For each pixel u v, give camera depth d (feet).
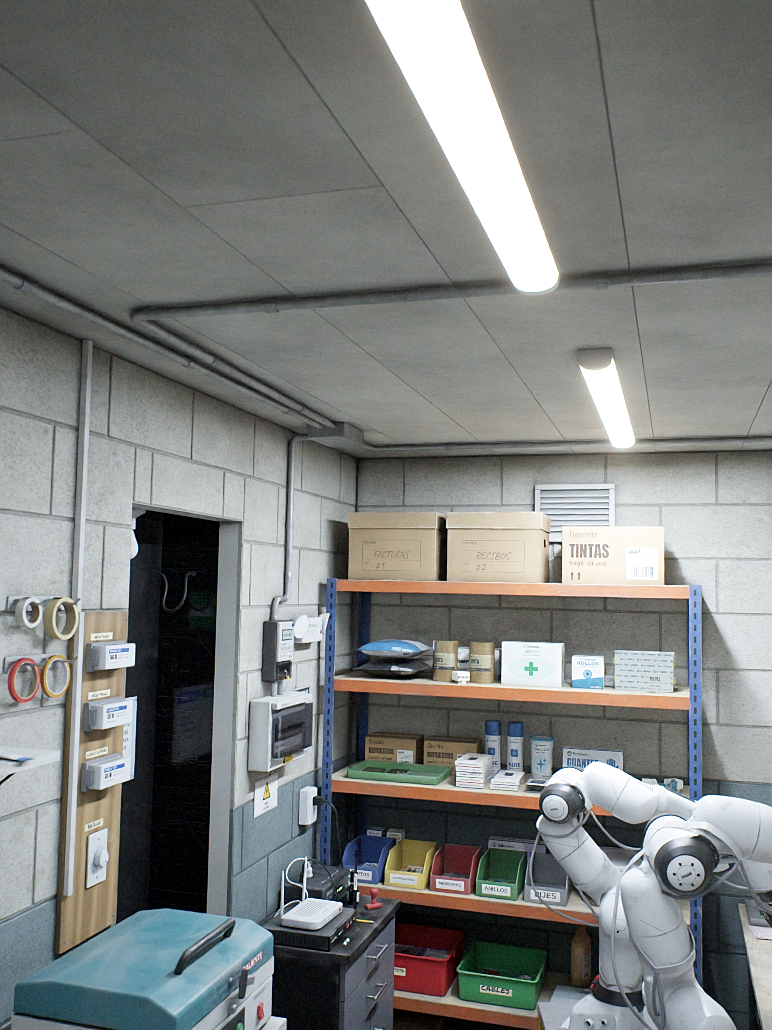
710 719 11.384
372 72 3.267
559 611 11.997
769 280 5.328
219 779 9.419
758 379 7.757
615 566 10.749
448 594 12.431
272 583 10.225
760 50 3.088
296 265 5.245
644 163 3.912
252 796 9.744
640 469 11.833
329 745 11.311
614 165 3.945
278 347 7.054
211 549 9.628
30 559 6.390
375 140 3.762
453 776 11.617
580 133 3.670
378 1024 10.156
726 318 6.072
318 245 4.931
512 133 3.665
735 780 11.253
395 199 4.327
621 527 10.762
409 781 11.135
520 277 4.929
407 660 11.635
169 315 6.028
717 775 11.315
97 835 7.021
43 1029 5.579
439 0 2.663
